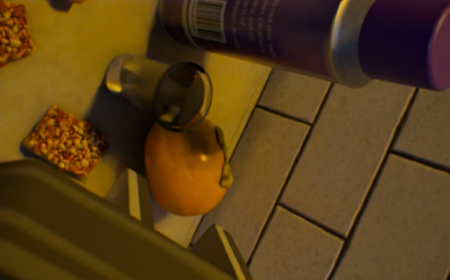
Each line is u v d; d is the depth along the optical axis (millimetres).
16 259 54
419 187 335
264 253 401
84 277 58
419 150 344
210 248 143
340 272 351
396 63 221
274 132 439
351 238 355
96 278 59
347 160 380
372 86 388
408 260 323
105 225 71
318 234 374
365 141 375
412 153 347
